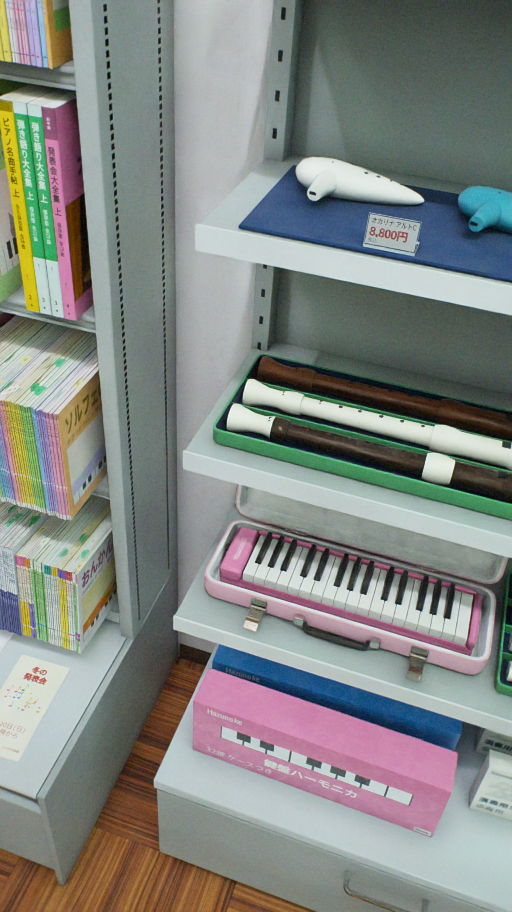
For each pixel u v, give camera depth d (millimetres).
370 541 1347
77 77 947
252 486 1086
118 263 1127
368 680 1197
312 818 1384
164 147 1179
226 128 1171
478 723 1174
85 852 1658
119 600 1573
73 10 901
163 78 1117
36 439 1229
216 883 1626
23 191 1054
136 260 1183
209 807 1418
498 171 1063
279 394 1151
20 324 1374
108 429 1291
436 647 1192
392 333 1262
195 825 1474
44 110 972
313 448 1110
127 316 1203
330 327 1292
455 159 1071
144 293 1244
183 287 1365
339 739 1326
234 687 1393
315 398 1180
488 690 1193
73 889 1600
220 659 1437
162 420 1477
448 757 1313
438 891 1330
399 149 1087
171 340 1416
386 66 1030
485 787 1359
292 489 1065
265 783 1429
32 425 1213
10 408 1206
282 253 903
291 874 1467
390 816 1374
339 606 1251
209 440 1116
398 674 1205
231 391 1214
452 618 1230
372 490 1054
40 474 1279
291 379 1201
